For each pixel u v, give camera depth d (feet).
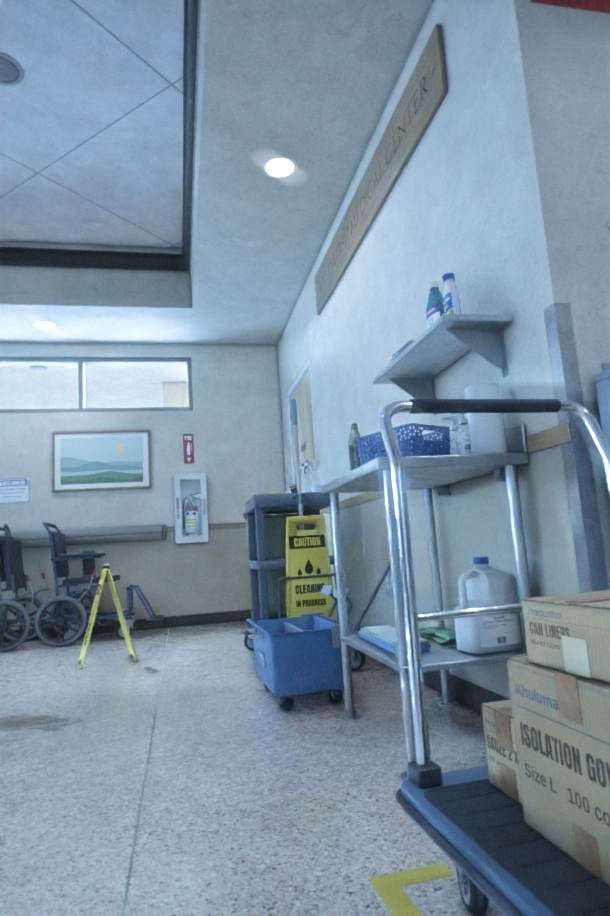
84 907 3.712
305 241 13.796
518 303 6.174
